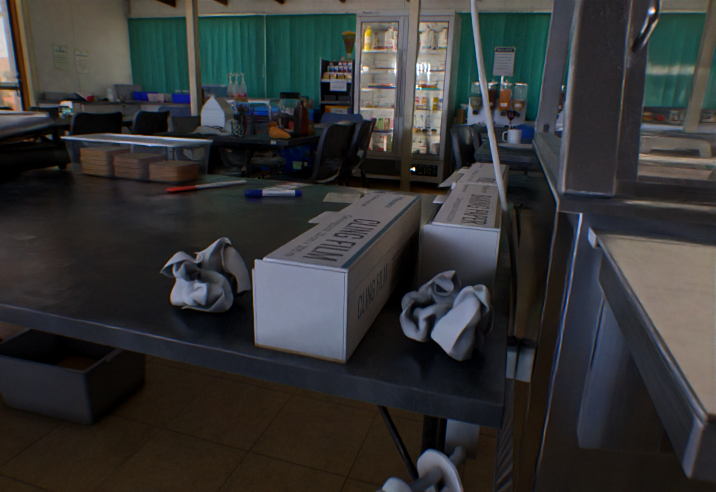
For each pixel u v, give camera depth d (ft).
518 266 3.629
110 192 3.805
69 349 5.658
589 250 1.421
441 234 1.974
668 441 0.807
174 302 1.778
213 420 4.901
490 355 1.566
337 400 5.324
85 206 3.323
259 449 4.527
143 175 4.399
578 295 1.465
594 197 1.434
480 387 1.388
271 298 1.498
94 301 1.840
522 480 1.690
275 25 20.549
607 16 1.466
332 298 1.436
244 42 21.191
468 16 18.362
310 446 4.599
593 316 1.468
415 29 13.963
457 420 1.361
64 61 19.643
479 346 1.622
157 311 1.780
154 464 4.277
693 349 0.704
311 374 1.461
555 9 3.007
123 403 5.095
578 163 1.439
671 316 0.814
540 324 1.526
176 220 3.046
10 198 3.483
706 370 0.648
